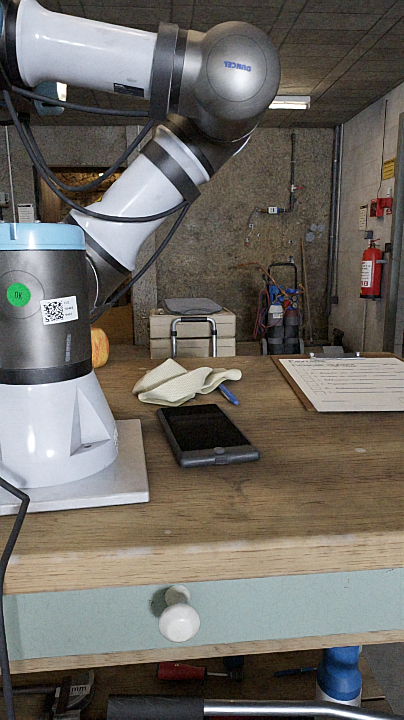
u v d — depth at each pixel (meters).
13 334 0.375
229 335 2.462
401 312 4.137
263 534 0.333
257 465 0.442
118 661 0.407
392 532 0.335
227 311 2.553
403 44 3.093
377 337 4.361
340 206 5.131
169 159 0.476
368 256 4.134
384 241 4.175
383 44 3.090
